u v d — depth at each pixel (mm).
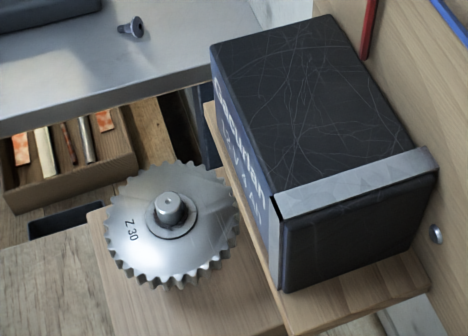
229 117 308
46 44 573
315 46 309
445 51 230
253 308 432
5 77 547
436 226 278
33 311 482
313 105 285
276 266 281
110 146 1308
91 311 482
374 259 301
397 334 448
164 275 375
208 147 706
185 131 1568
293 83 293
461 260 264
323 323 288
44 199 1209
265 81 294
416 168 260
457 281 274
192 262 380
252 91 290
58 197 1221
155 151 1310
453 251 269
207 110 371
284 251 263
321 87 292
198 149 1532
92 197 1239
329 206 251
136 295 438
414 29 249
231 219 399
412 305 402
